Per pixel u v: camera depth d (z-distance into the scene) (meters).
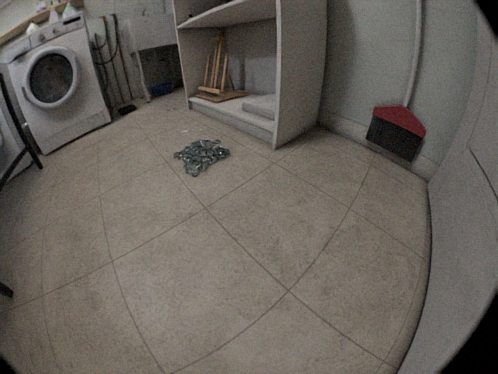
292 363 0.146
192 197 0.501
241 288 0.286
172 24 1.217
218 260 0.341
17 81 0.477
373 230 0.335
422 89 0.329
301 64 0.525
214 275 0.313
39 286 0.207
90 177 0.616
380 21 0.331
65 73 0.983
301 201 0.454
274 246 0.357
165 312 0.244
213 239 0.385
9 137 0.568
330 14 0.479
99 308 0.224
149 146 0.780
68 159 0.781
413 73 0.312
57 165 0.741
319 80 0.661
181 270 0.323
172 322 0.228
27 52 0.440
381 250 0.284
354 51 0.503
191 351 0.181
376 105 0.541
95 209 0.468
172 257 0.349
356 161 0.573
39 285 0.210
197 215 0.446
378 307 0.181
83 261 0.314
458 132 0.208
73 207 0.472
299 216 0.415
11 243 0.278
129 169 0.640
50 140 0.860
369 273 0.251
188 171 0.602
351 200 0.429
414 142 0.411
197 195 0.506
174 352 0.176
